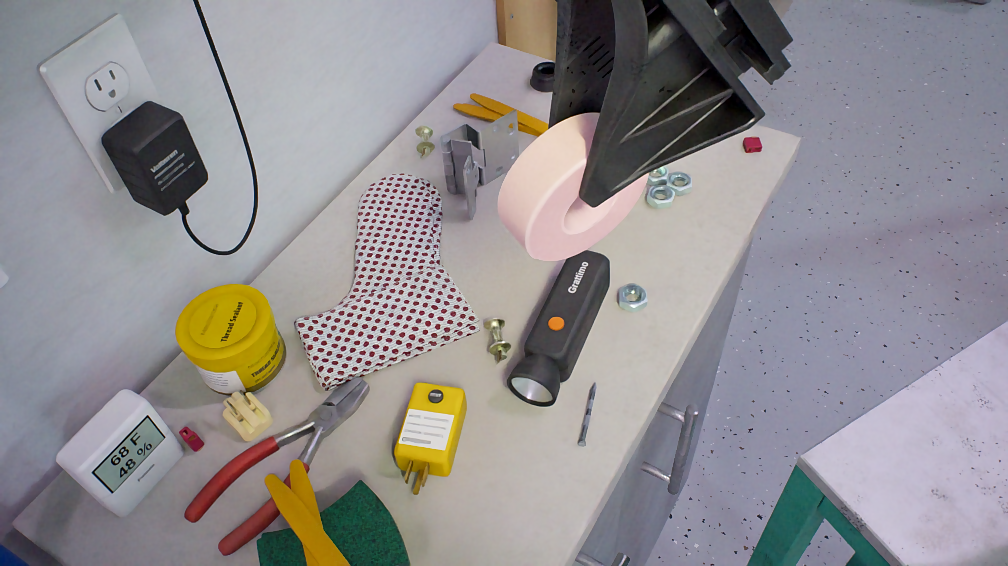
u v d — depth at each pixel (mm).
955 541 581
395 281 741
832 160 2106
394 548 535
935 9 2500
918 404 652
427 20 880
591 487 612
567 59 340
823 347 1745
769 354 1741
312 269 766
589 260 705
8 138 523
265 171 746
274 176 760
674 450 1097
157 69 602
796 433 1620
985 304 1792
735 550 1479
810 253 1912
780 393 1680
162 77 608
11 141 525
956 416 644
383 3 803
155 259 671
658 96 317
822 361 1723
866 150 2122
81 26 537
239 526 596
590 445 634
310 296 746
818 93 2279
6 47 500
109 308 648
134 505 617
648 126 323
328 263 770
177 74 619
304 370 694
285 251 783
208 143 673
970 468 616
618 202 380
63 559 600
